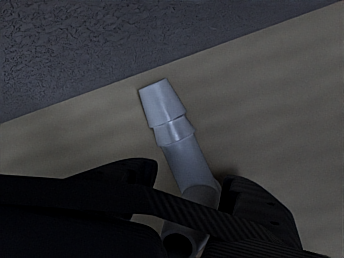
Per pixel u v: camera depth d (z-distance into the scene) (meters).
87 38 0.092
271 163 0.138
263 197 0.111
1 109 0.139
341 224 0.134
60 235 0.061
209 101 0.140
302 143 0.134
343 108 0.128
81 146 0.157
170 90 0.136
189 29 0.108
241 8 0.102
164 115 0.134
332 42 0.126
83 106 0.154
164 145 0.136
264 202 0.108
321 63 0.128
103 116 0.152
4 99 0.127
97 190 0.072
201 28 0.110
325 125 0.131
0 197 0.068
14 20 0.072
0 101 0.128
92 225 0.064
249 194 0.112
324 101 0.130
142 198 0.070
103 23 0.086
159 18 0.093
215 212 0.074
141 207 0.067
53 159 0.162
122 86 0.148
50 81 0.121
